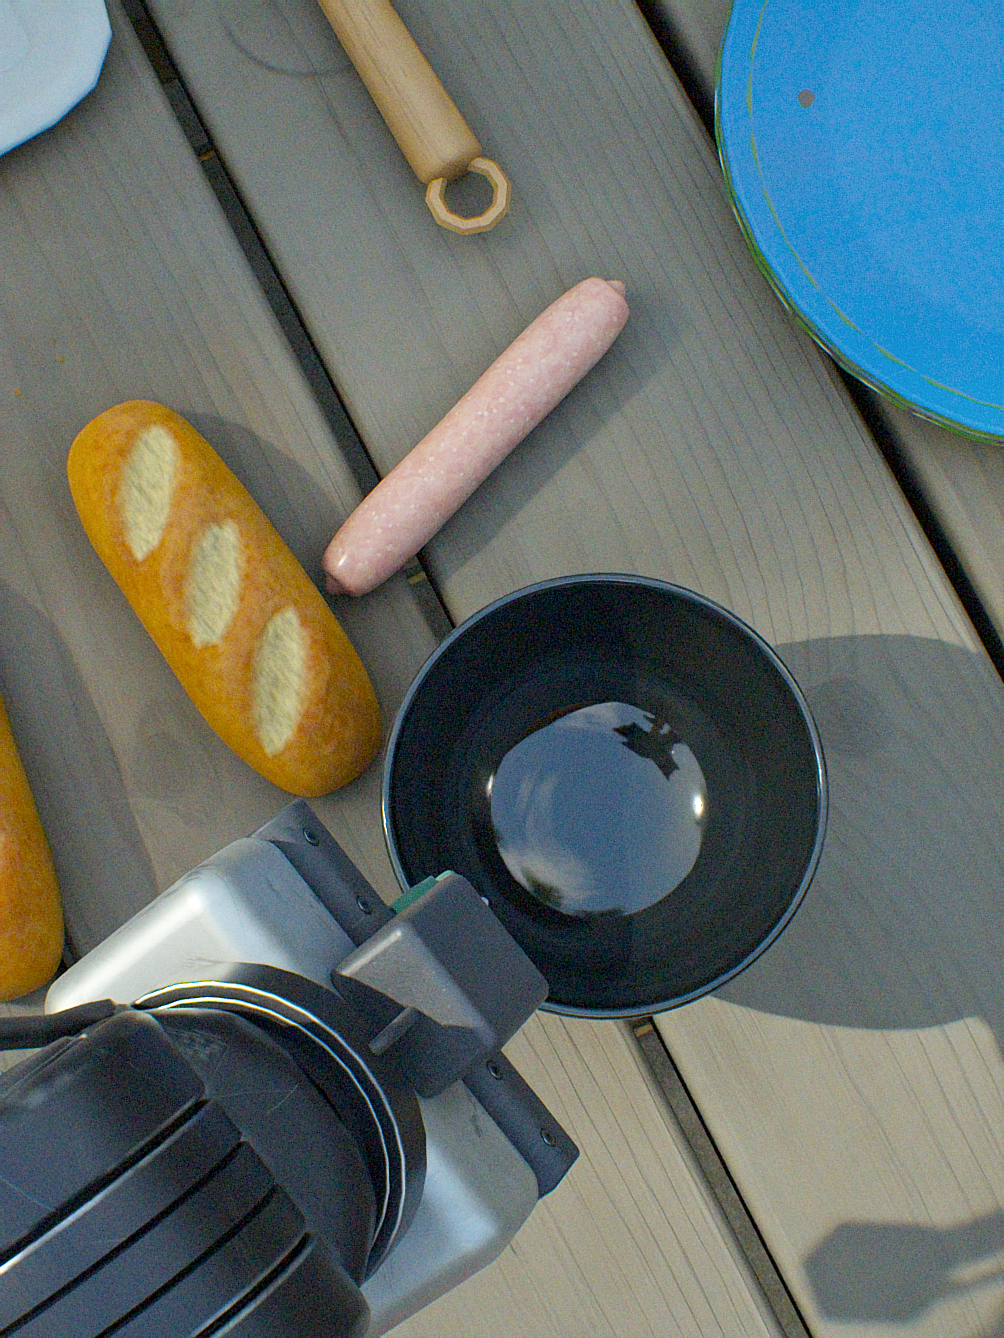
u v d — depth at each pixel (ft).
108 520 2.470
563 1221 2.472
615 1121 2.487
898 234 2.578
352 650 2.494
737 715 2.385
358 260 2.625
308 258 2.625
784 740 2.324
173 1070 1.391
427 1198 1.596
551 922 2.408
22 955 2.424
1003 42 2.610
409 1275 1.611
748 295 2.616
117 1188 1.320
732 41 2.566
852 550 2.574
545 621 2.348
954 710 2.548
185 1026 1.510
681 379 2.603
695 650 2.364
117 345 2.612
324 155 2.643
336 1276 1.396
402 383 2.604
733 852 2.399
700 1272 2.463
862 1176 2.477
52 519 2.584
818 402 2.598
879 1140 2.482
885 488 2.584
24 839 2.438
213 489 2.475
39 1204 1.305
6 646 2.564
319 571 2.574
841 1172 2.478
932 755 2.541
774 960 2.511
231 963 1.599
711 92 2.665
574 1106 2.490
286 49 2.662
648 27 2.670
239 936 1.603
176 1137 1.356
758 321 2.612
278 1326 1.335
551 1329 2.456
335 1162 1.519
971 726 2.545
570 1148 1.738
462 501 2.539
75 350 2.611
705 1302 2.459
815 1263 2.464
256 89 2.655
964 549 2.580
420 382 2.604
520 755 2.443
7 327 2.616
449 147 2.570
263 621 2.440
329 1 2.611
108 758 2.546
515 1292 2.462
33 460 2.594
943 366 2.530
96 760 2.546
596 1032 2.501
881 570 2.571
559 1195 2.476
